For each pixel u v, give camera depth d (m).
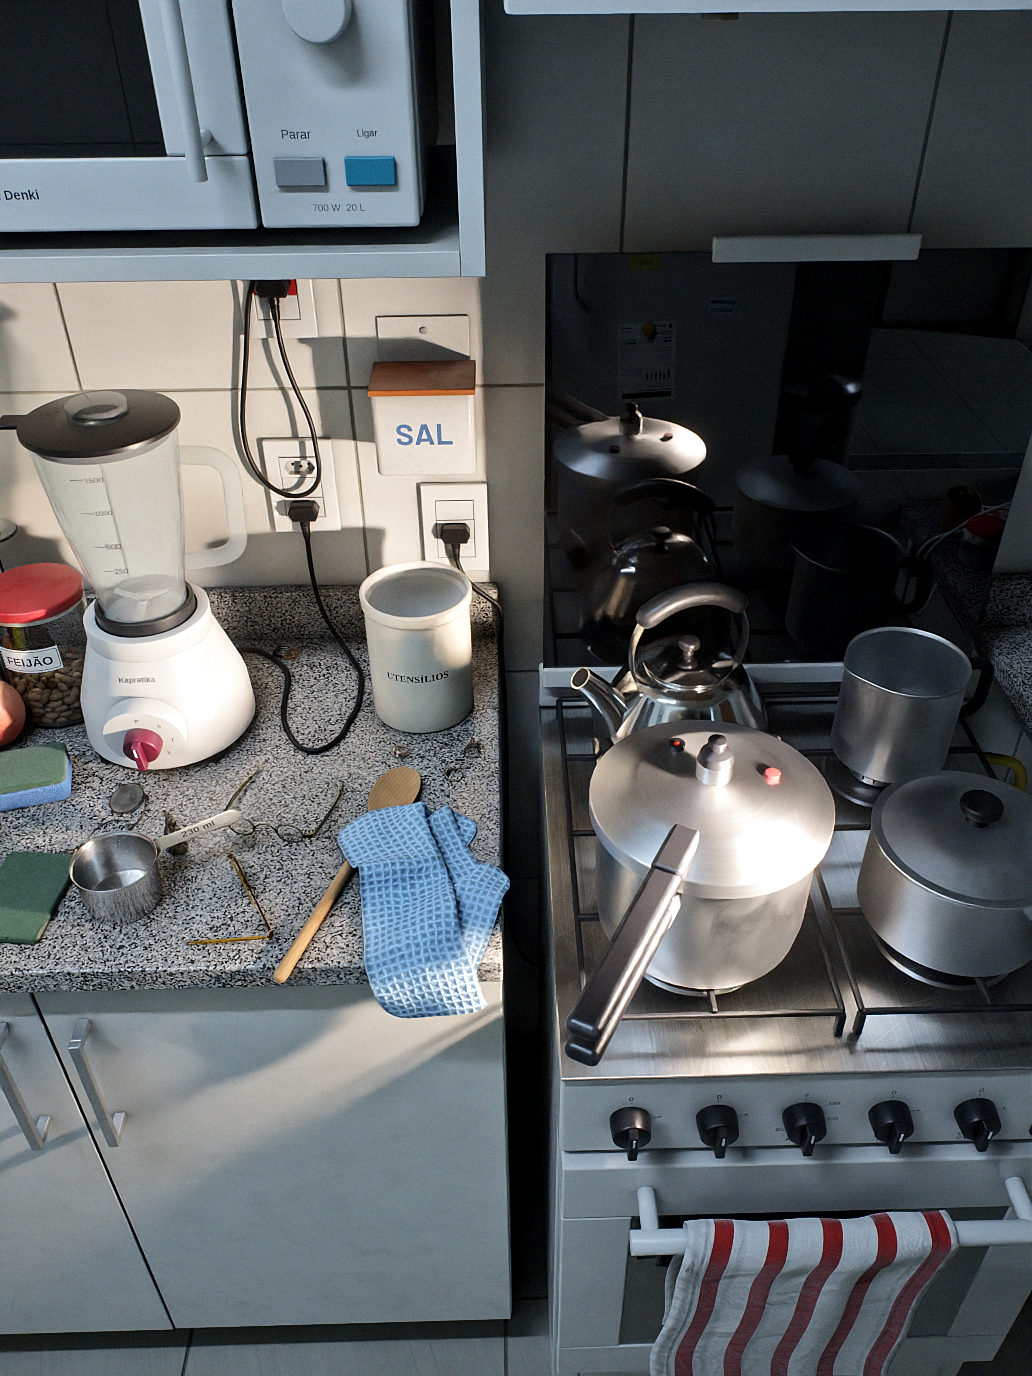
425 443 1.209
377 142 0.750
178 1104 1.172
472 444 1.213
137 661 1.165
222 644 1.233
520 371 1.254
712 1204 1.098
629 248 1.176
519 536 1.380
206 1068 1.136
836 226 1.168
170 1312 1.451
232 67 0.722
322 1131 1.209
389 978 1.013
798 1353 1.146
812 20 1.055
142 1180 1.259
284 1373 1.545
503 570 1.409
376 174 0.759
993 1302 1.239
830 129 1.112
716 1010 0.994
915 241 1.062
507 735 1.521
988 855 0.991
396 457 1.218
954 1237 1.028
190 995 1.066
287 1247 1.357
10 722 1.238
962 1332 1.282
